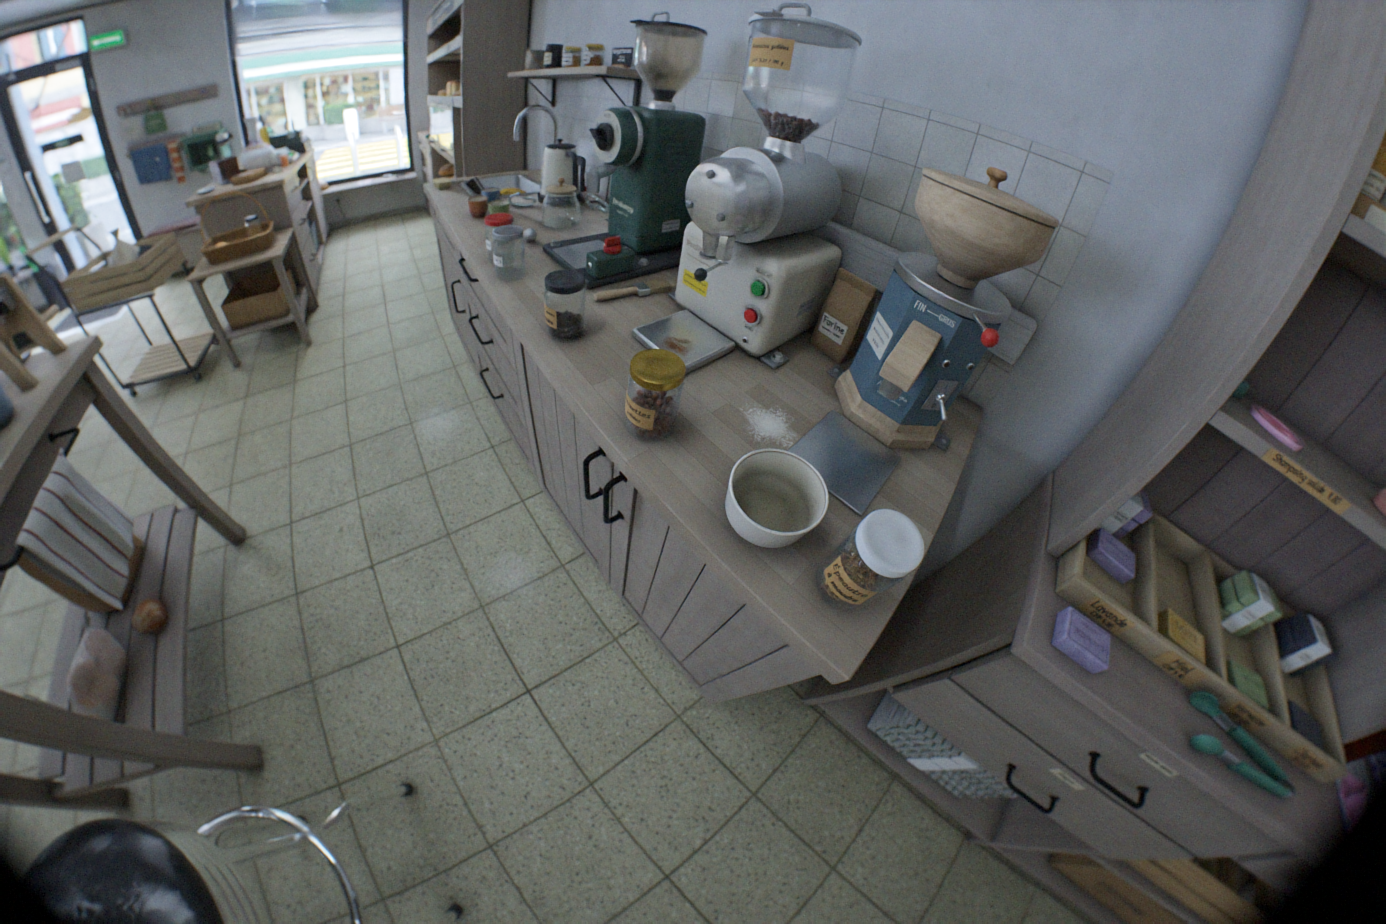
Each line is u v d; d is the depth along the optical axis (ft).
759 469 1.498
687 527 1.359
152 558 1.490
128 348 4.074
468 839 1.155
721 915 0.849
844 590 1.002
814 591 1.130
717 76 3.102
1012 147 1.596
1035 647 0.830
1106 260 1.324
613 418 1.813
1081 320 1.493
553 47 4.195
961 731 1.127
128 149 4.671
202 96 5.740
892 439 1.736
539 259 3.207
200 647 1.497
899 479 1.591
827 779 1.754
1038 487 1.723
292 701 1.568
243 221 4.930
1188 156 0.854
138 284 3.003
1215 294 0.752
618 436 1.721
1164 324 1.103
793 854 1.229
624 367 2.150
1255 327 0.490
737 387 2.106
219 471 3.124
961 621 1.457
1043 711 0.785
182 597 1.412
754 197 1.836
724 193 1.834
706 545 1.293
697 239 2.410
